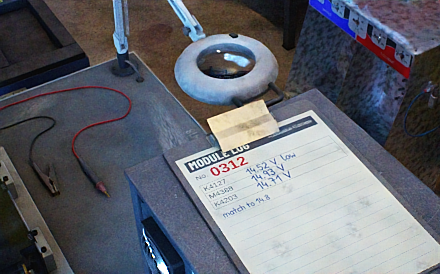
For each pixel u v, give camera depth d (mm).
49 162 1442
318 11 2093
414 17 1902
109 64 1698
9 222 1179
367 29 1917
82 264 1268
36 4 2479
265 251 799
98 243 1302
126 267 1262
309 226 824
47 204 1375
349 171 887
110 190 1398
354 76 2087
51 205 1373
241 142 924
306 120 958
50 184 1399
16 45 2369
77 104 1592
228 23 3343
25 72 2197
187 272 850
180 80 1142
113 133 1520
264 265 785
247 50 1189
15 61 2304
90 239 1310
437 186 2559
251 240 810
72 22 3374
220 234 818
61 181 1419
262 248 802
